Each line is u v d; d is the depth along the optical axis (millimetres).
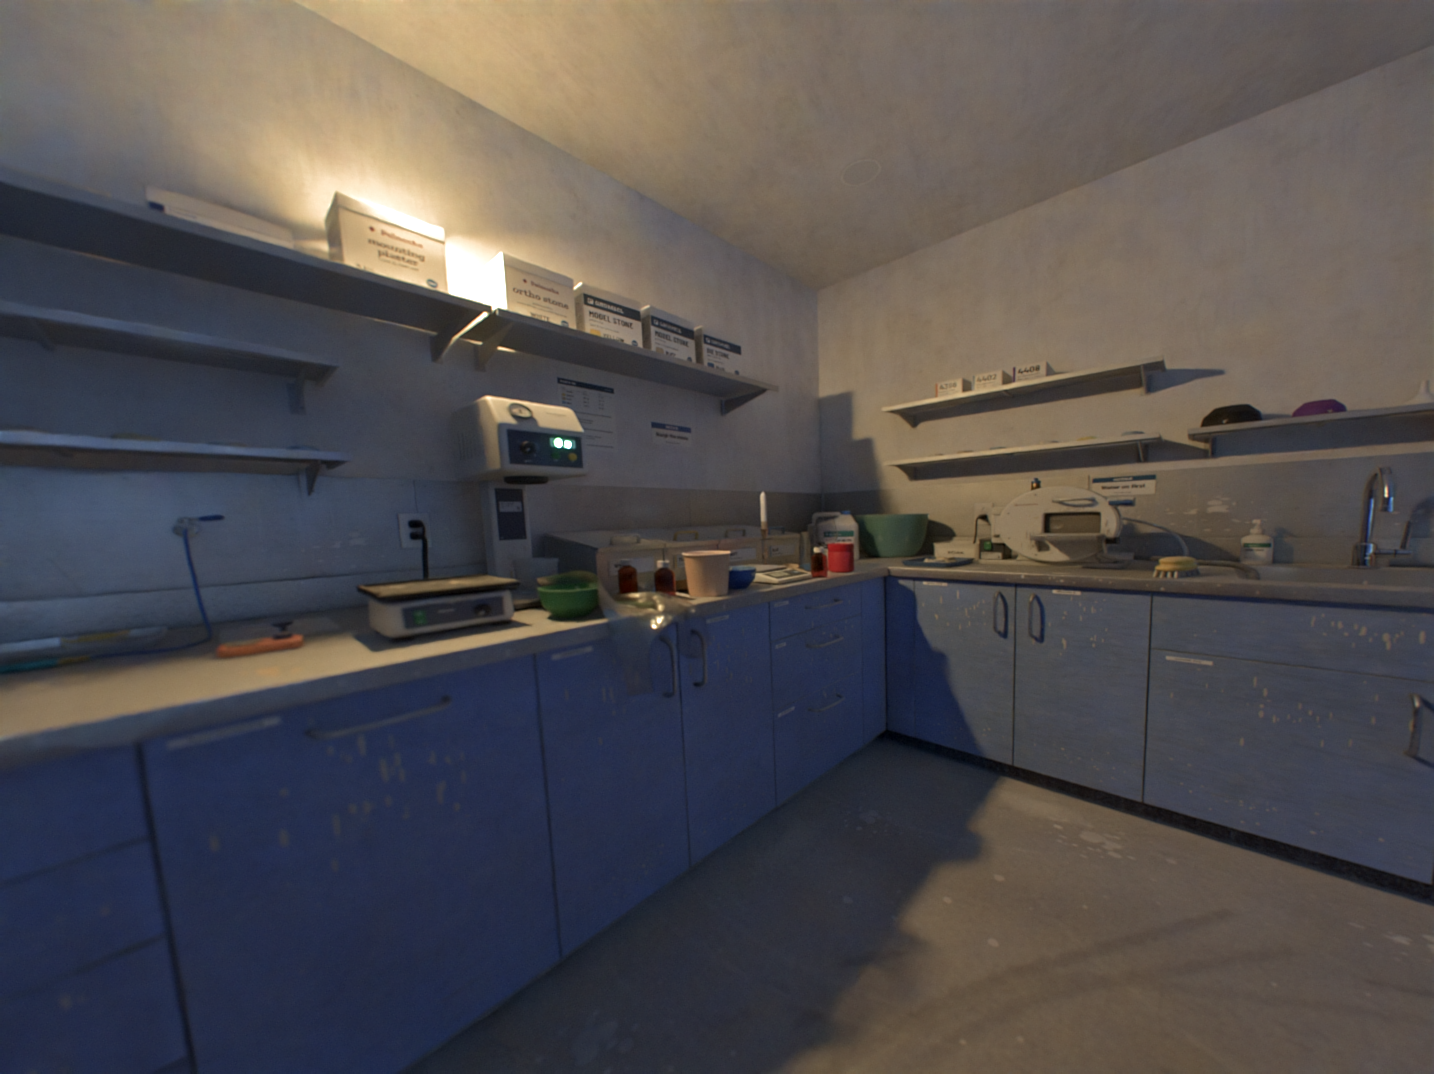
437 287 1109
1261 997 873
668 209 1812
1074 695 1407
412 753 714
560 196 1513
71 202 745
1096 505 1461
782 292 2309
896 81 1307
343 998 667
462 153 1313
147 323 937
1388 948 961
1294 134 1413
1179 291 1608
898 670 1767
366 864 680
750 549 1698
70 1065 504
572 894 911
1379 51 1261
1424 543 1320
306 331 1102
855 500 2477
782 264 2231
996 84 1325
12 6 820
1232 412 1444
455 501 1331
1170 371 1642
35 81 838
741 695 1230
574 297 1404
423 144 1249
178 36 950
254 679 610
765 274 2216
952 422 2128
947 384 1940
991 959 962
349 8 1085
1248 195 1485
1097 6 1127
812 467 2542
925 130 1477
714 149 1528
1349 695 1061
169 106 946
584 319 1382
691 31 1158
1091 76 1309
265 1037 611
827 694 1520
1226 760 1204
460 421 1154
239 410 1030
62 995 498
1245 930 1011
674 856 1090
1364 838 1067
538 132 1442
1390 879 1094
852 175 1659
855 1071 775
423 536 1192
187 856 557
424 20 1115
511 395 1431
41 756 469
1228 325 1541
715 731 1168
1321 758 1098
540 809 859
